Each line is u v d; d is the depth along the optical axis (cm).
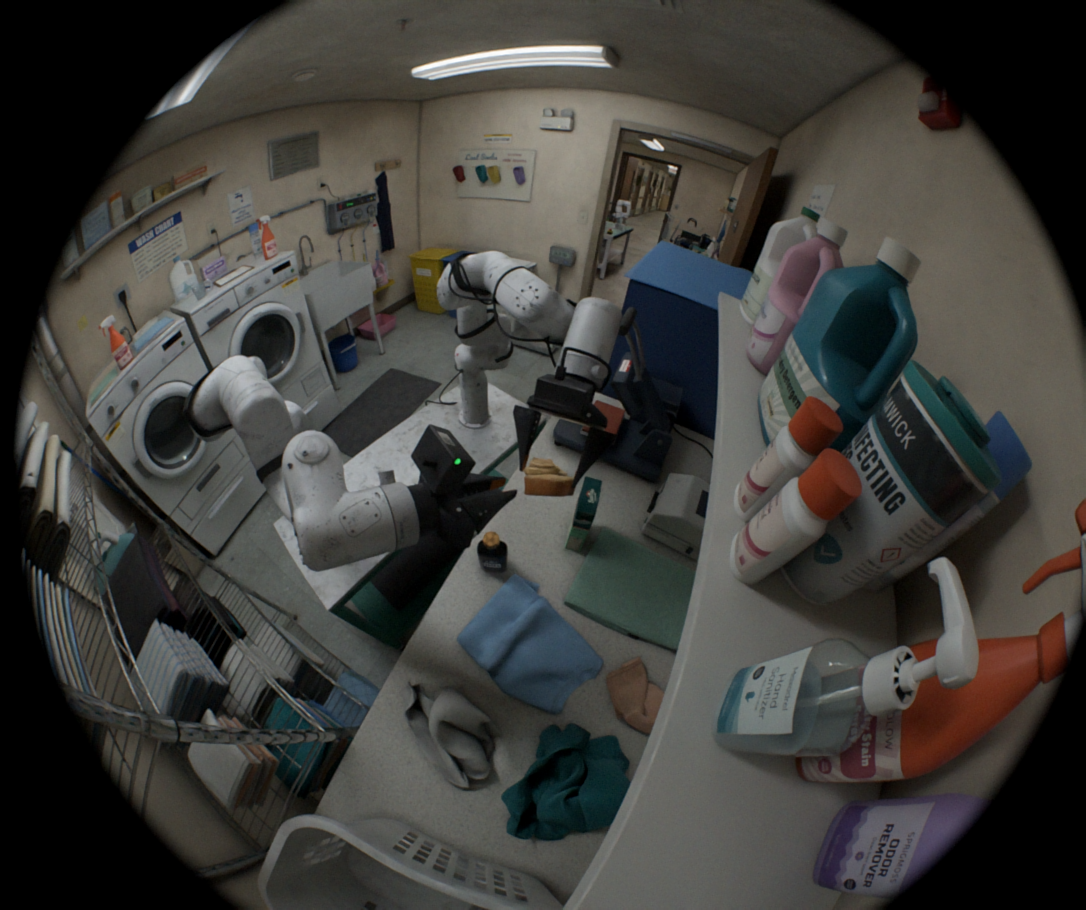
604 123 160.1
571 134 174.7
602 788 41.1
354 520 29.0
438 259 265.4
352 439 202.0
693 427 113.6
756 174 109.6
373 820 30.7
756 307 57.4
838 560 19.8
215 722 24.7
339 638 127.5
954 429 9.7
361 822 27.4
